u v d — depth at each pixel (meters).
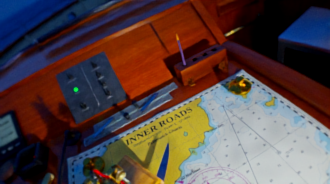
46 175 0.470
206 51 0.607
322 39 0.611
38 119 0.610
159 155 0.438
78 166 0.482
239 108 0.472
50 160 0.528
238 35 1.279
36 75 0.635
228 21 1.182
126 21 0.736
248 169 0.353
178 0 0.740
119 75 0.653
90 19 0.896
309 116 0.393
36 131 0.601
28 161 0.534
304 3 0.975
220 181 0.353
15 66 0.789
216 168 0.375
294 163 0.332
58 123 0.610
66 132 0.543
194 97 0.550
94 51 0.667
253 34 1.330
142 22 0.689
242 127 0.428
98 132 0.550
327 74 1.058
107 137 0.533
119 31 0.674
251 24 1.192
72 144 0.549
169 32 0.694
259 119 0.430
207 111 0.496
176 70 0.599
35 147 0.526
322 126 0.365
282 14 1.164
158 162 0.425
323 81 1.109
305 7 0.983
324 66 1.054
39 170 0.499
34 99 0.623
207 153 0.406
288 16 1.128
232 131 0.429
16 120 0.594
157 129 0.499
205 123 0.468
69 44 0.750
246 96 0.495
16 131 0.584
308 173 0.310
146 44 0.681
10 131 0.582
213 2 1.067
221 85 0.555
